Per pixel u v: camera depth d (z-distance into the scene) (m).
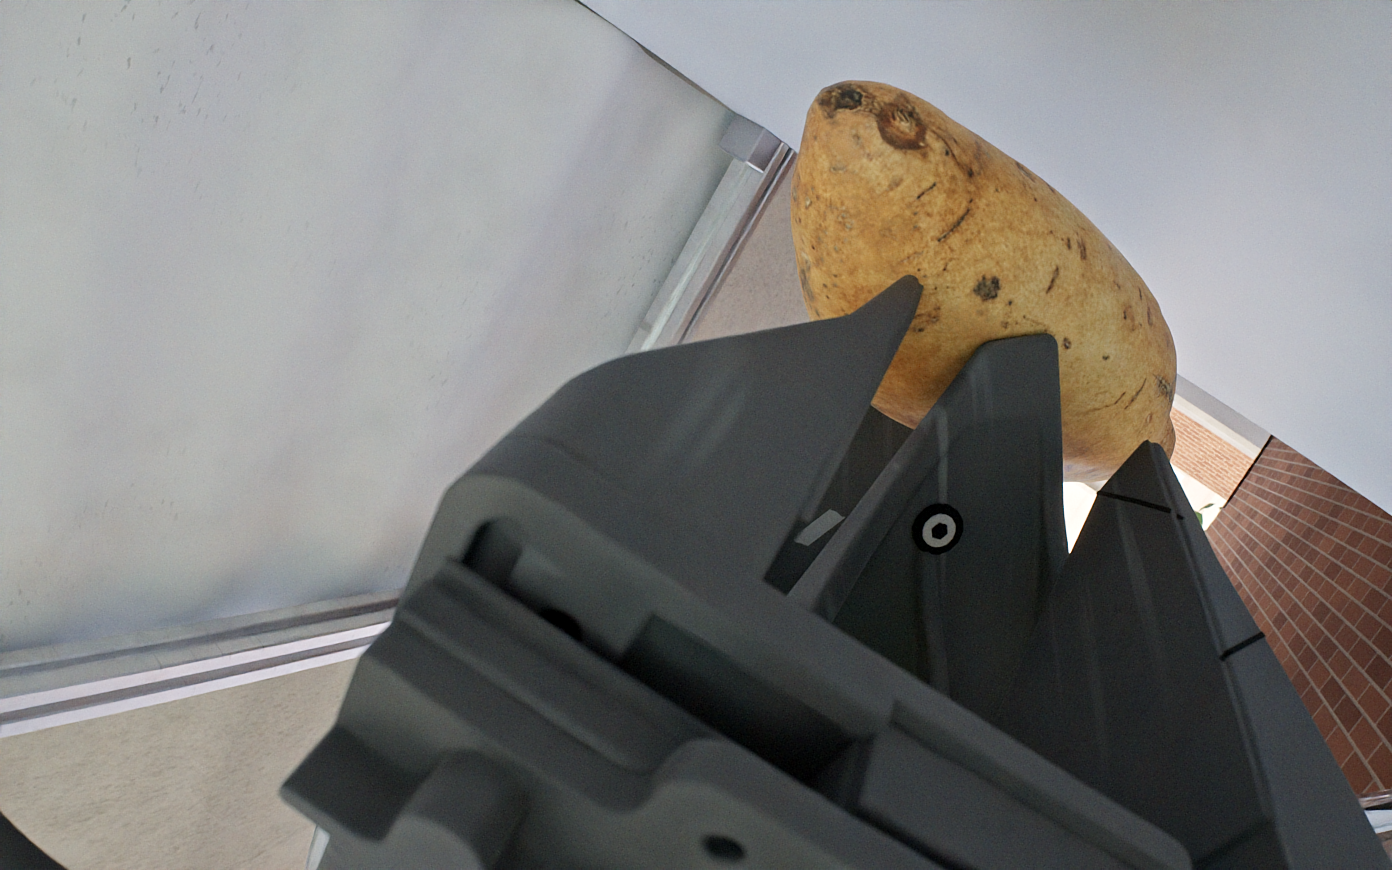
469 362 0.743
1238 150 0.167
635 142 0.782
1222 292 0.305
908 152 0.122
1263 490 5.539
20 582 0.505
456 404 0.766
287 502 0.688
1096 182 0.271
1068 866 0.053
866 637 0.142
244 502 0.640
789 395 0.080
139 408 0.527
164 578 0.618
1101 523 0.123
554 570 0.057
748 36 0.381
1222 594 0.094
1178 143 0.187
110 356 0.482
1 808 0.659
